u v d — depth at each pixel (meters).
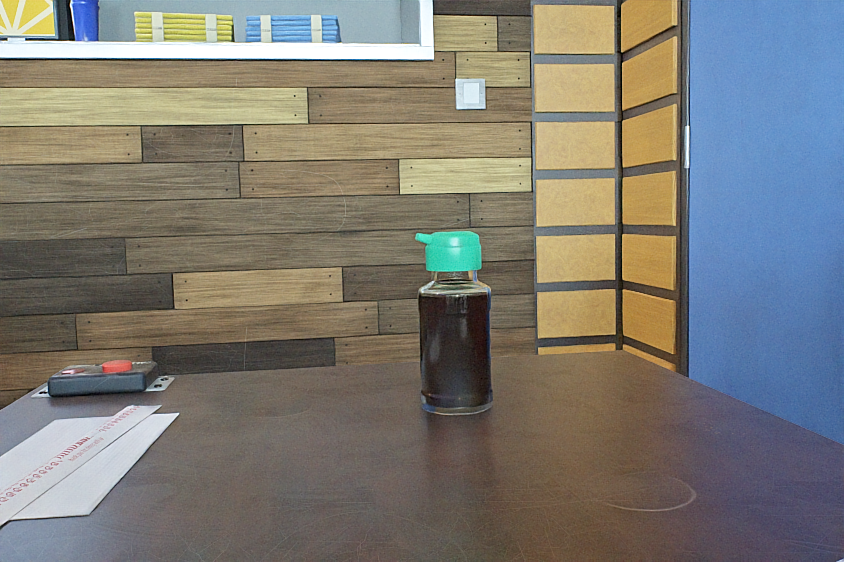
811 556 0.336
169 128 1.963
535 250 2.127
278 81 1.994
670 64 1.810
